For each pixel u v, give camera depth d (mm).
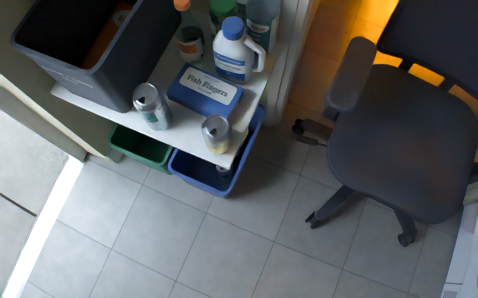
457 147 1034
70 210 1440
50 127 1205
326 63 1639
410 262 1338
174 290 1331
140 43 775
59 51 824
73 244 1393
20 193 1464
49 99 939
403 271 1328
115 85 743
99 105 889
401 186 999
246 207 1432
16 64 768
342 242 1376
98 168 1498
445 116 1072
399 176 1012
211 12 862
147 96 729
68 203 1450
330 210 1305
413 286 1306
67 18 805
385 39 1075
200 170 1481
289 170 1477
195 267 1359
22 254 1375
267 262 1359
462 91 1581
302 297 1312
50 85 921
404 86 1105
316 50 1663
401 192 992
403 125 1069
